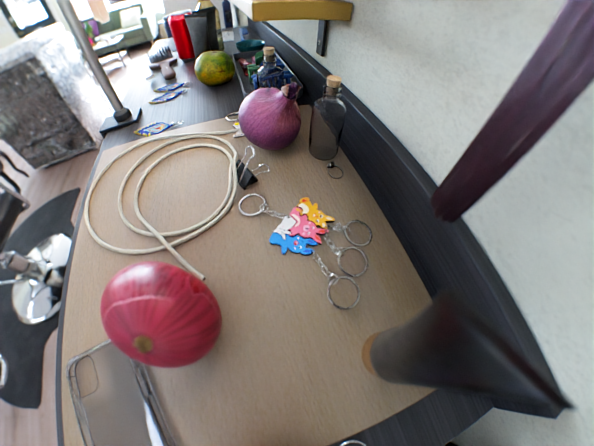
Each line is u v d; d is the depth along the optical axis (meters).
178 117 0.326
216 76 0.356
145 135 0.298
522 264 0.118
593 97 0.059
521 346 0.108
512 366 0.055
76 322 0.153
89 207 0.222
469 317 0.062
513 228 0.122
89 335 0.149
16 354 0.675
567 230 0.087
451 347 0.072
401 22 0.154
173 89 0.384
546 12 0.061
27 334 0.740
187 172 0.255
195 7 0.846
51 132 1.215
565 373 0.087
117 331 0.096
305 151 0.281
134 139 0.295
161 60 0.464
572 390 0.081
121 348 0.099
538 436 0.099
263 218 0.223
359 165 0.274
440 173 0.177
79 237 0.200
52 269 0.907
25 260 0.773
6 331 0.720
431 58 0.144
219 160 0.267
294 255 0.203
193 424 0.124
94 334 0.150
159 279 0.119
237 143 0.286
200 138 0.292
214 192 0.239
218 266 0.194
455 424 0.126
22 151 1.183
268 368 0.151
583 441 0.067
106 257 0.190
